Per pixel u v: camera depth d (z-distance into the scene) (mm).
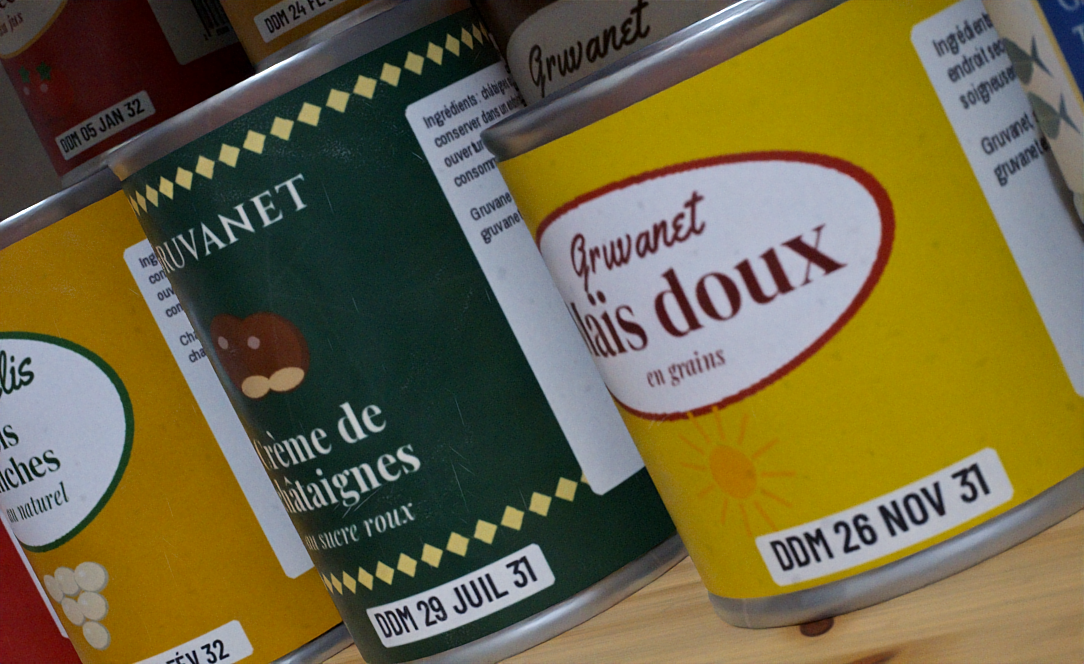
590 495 414
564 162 342
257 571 482
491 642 414
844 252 328
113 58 721
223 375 429
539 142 345
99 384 475
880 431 332
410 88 408
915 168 329
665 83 329
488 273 411
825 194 328
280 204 405
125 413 476
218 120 404
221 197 408
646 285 341
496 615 413
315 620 486
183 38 728
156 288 480
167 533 479
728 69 326
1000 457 332
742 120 327
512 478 410
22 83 737
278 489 434
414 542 413
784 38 325
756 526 346
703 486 351
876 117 327
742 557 351
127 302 477
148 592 481
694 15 550
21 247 472
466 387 408
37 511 486
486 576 412
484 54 425
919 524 334
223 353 424
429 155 408
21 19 725
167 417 478
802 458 337
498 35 587
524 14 570
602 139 335
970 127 332
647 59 328
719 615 370
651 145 332
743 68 326
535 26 569
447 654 418
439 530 411
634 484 419
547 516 411
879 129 327
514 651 413
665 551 420
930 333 330
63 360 475
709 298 335
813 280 330
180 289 427
